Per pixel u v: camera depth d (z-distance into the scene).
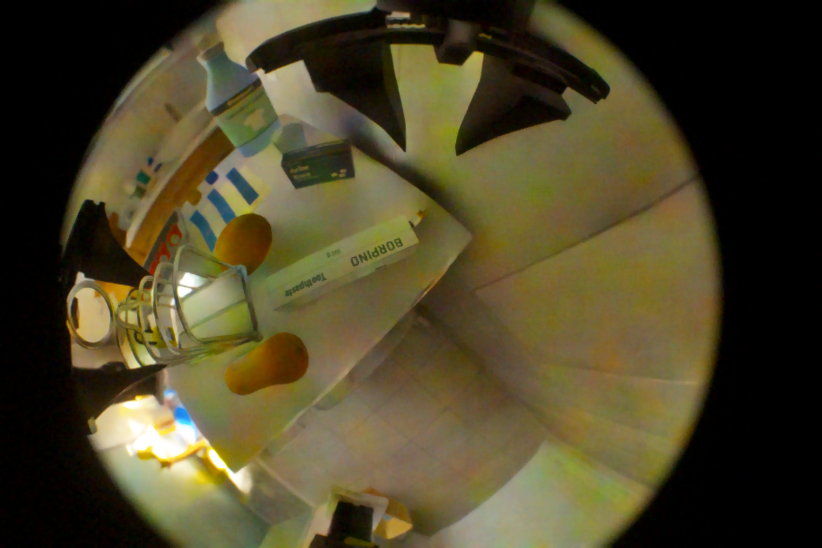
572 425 0.488
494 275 0.358
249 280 0.237
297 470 0.893
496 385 1.015
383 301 0.235
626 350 0.146
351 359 0.223
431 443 0.953
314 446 0.936
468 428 0.968
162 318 0.223
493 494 0.853
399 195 0.260
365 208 0.255
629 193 0.067
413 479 0.903
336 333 0.228
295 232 0.249
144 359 0.649
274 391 0.214
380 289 0.237
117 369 0.099
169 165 0.447
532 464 0.843
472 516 0.772
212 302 0.231
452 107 0.150
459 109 0.147
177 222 0.254
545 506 0.462
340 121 0.299
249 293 0.144
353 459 0.928
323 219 0.252
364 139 0.310
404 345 1.053
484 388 1.012
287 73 0.217
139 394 0.132
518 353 0.522
